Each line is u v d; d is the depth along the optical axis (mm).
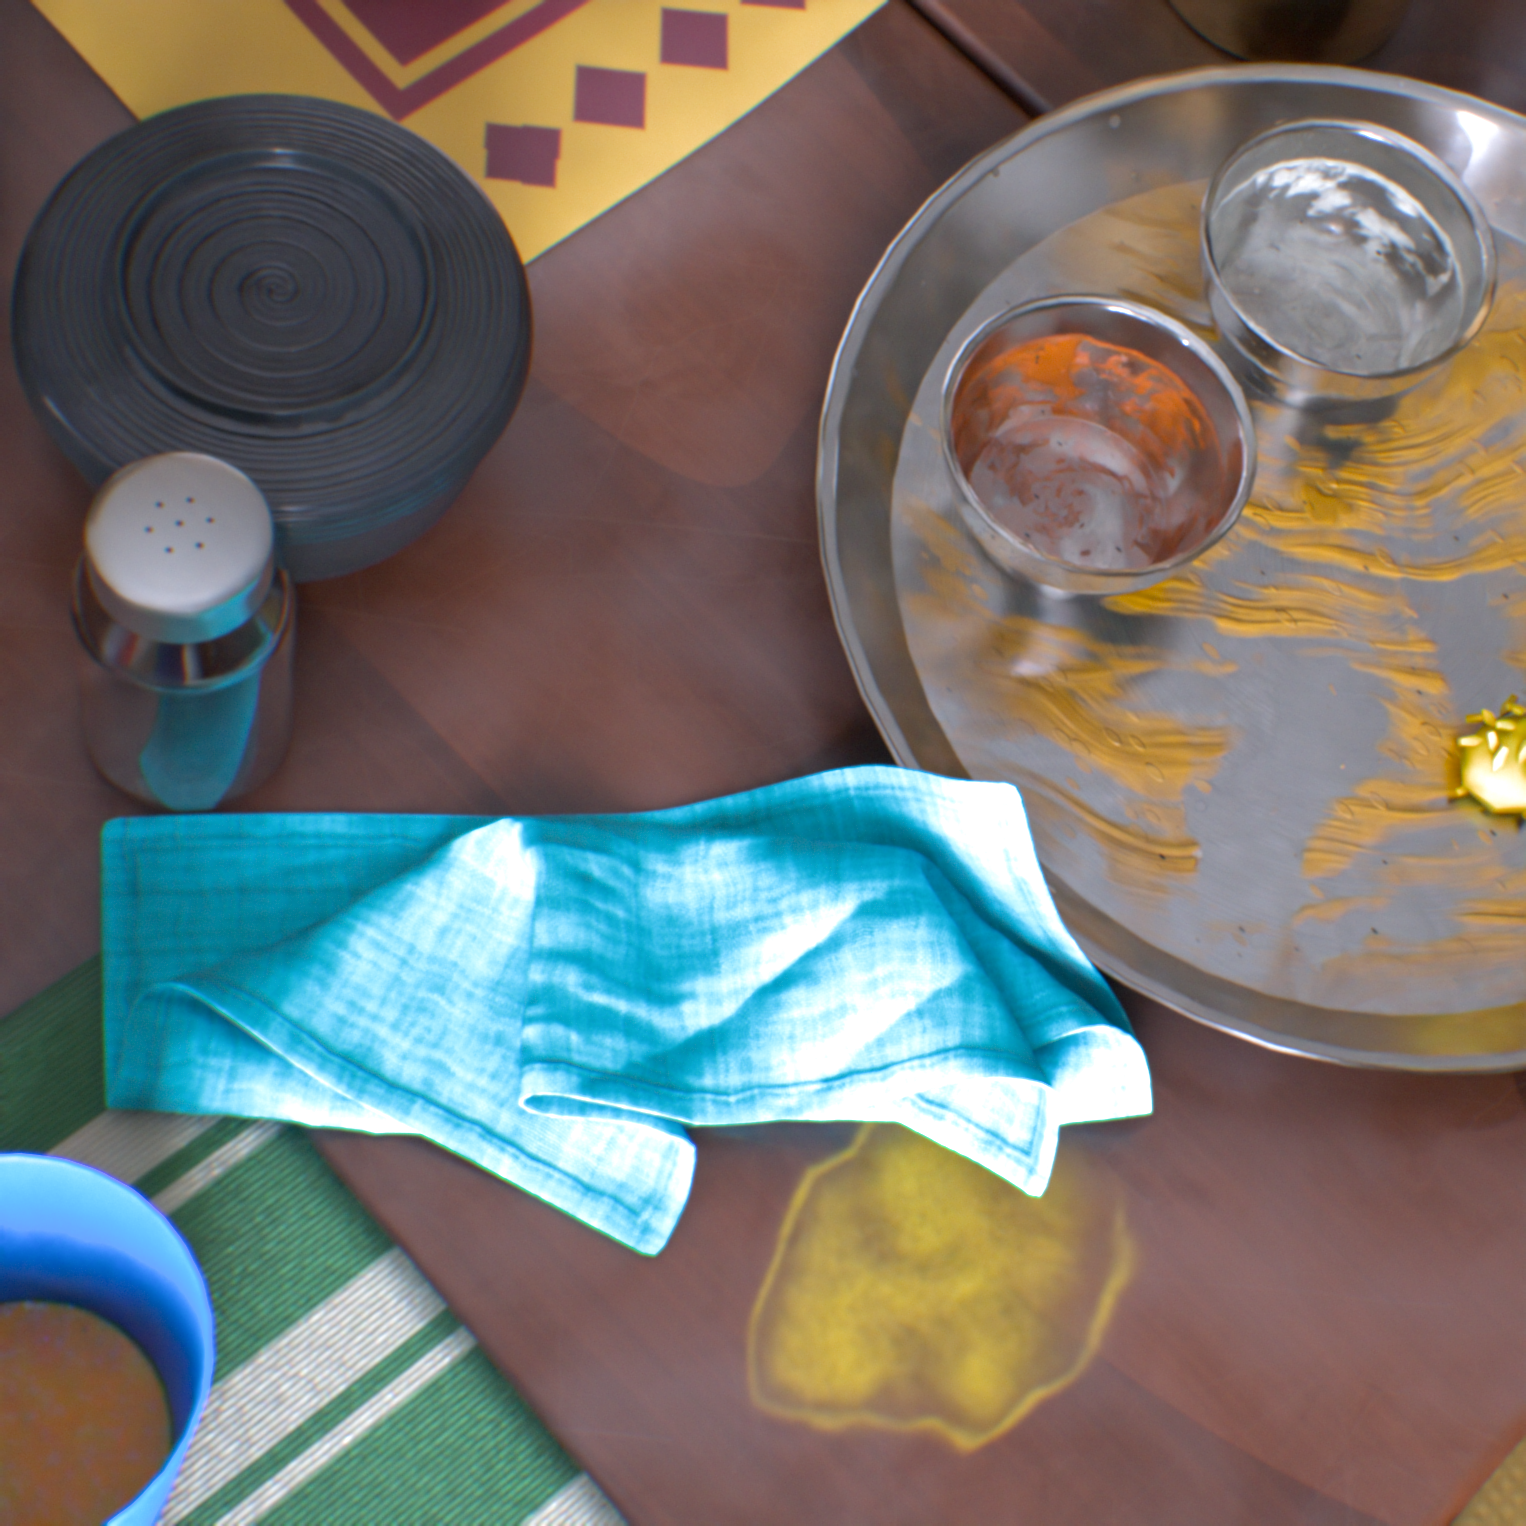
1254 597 805
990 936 735
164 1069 678
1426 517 827
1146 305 790
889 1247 713
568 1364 686
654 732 756
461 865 722
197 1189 683
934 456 803
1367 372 796
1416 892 778
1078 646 788
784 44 850
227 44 812
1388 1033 749
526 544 770
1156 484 811
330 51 818
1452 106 864
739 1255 705
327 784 732
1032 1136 710
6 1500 629
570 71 832
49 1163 592
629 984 715
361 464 701
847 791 751
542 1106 695
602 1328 691
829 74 851
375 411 706
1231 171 817
